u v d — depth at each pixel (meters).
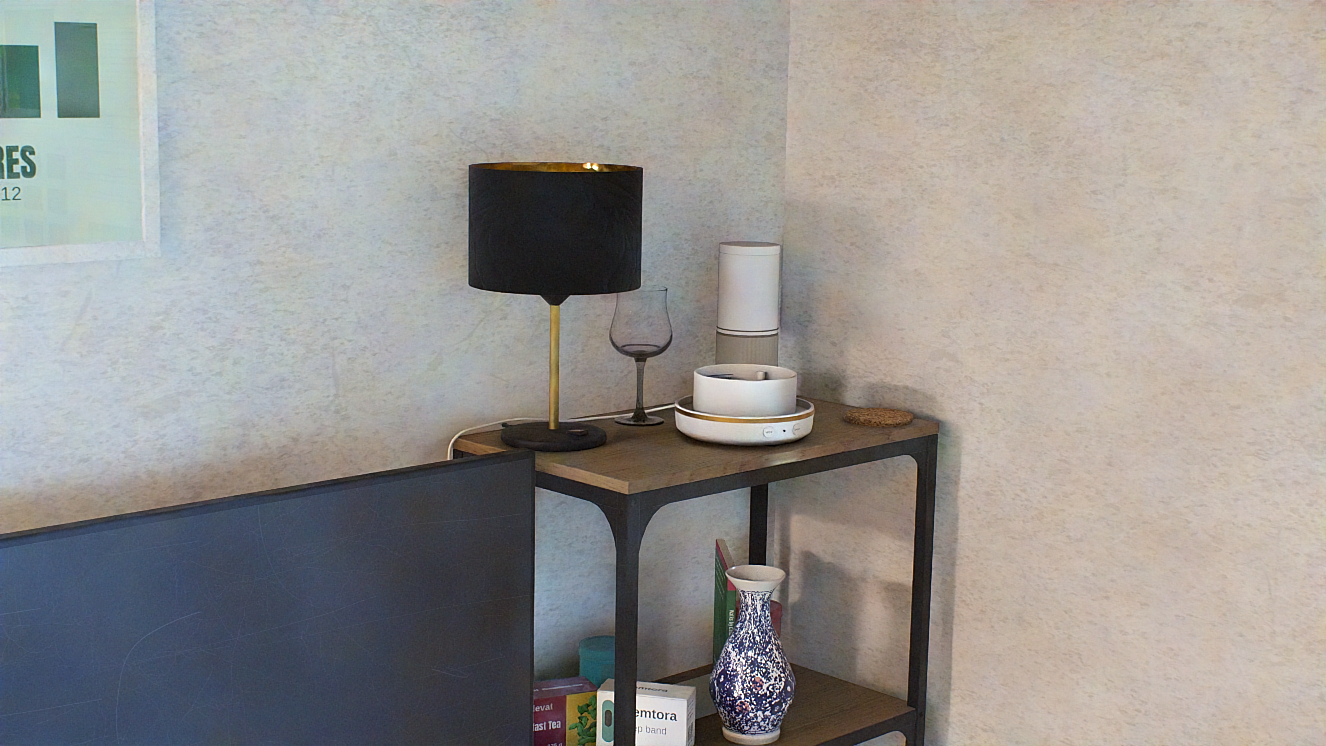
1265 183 2.247
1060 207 2.463
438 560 2.155
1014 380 2.546
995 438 2.579
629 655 2.208
